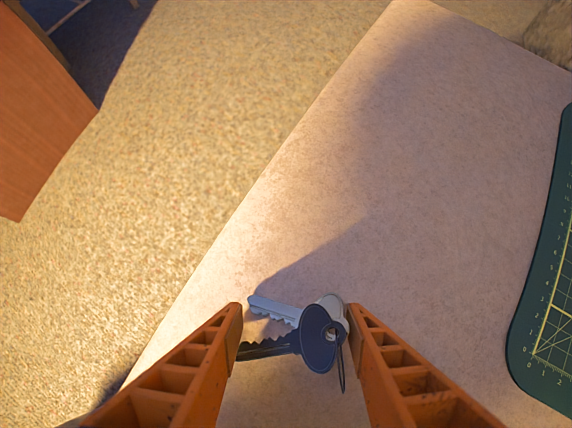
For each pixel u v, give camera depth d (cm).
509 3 131.0
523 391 12.8
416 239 15.9
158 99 113.3
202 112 109.8
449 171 17.1
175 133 107.4
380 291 15.2
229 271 15.8
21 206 97.2
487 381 13.2
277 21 125.0
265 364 14.2
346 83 19.4
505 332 14.0
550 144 17.6
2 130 78.5
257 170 101.2
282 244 16.1
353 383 13.7
